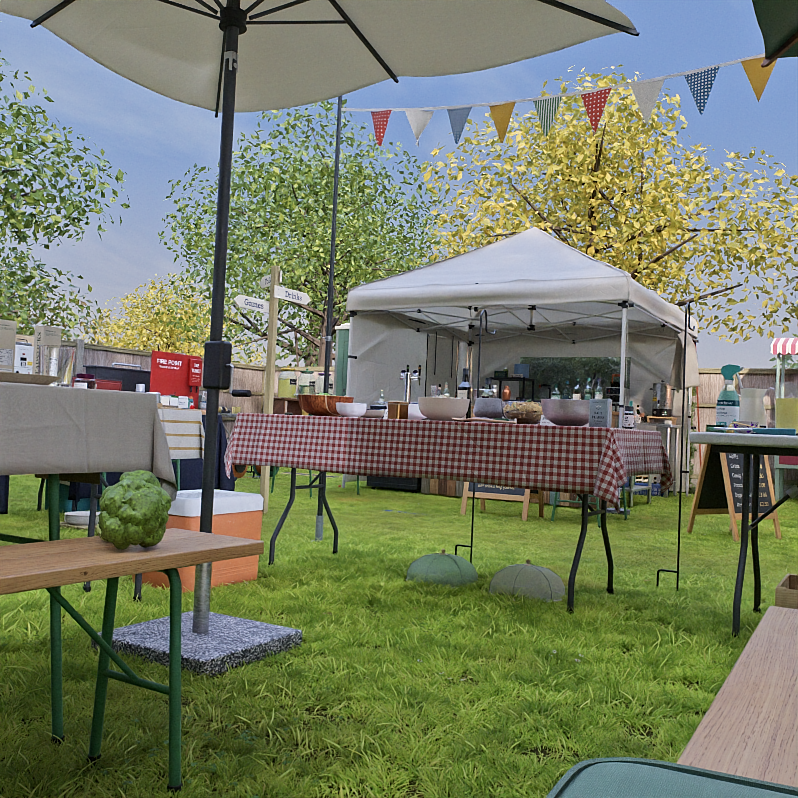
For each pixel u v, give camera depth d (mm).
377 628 2895
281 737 1901
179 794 1577
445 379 11284
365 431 3690
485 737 1892
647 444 3571
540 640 2832
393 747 1823
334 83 3569
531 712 2098
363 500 7683
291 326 17706
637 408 10343
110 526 1523
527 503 6658
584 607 3370
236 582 3651
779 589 3021
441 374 11181
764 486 6166
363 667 2416
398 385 10248
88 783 1603
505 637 2786
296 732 1897
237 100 3851
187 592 3408
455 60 3274
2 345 2633
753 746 697
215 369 2587
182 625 2658
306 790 1600
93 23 3198
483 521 6527
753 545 3363
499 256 9315
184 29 3306
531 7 2998
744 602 3689
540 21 3044
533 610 3307
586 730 1984
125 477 1578
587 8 2952
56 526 1825
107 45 3312
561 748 1894
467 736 1897
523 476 3288
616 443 3157
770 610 1268
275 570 3900
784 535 6298
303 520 5988
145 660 2394
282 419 3927
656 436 3718
